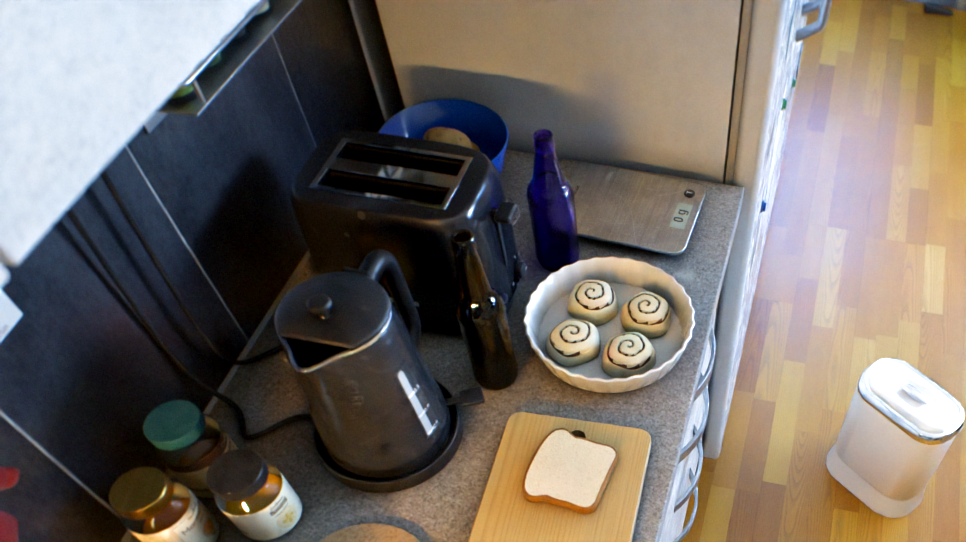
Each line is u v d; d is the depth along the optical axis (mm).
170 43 424
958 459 2102
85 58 373
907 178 2691
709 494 2020
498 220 955
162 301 882
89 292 781
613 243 1171
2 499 730
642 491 953
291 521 898
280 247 1073
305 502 930
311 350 881
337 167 945
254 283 1034
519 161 1260
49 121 362
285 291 1098
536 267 1140
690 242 1177
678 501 1405
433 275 970
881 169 2711
